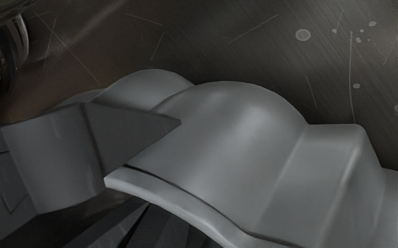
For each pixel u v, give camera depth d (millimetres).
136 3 254
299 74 235
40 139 110
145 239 152
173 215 161
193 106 199
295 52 228
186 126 188
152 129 162
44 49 309
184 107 199
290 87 241
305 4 212
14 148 110
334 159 187
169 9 247
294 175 184
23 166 111
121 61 284
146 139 157
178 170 169
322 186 176
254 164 180
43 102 344
